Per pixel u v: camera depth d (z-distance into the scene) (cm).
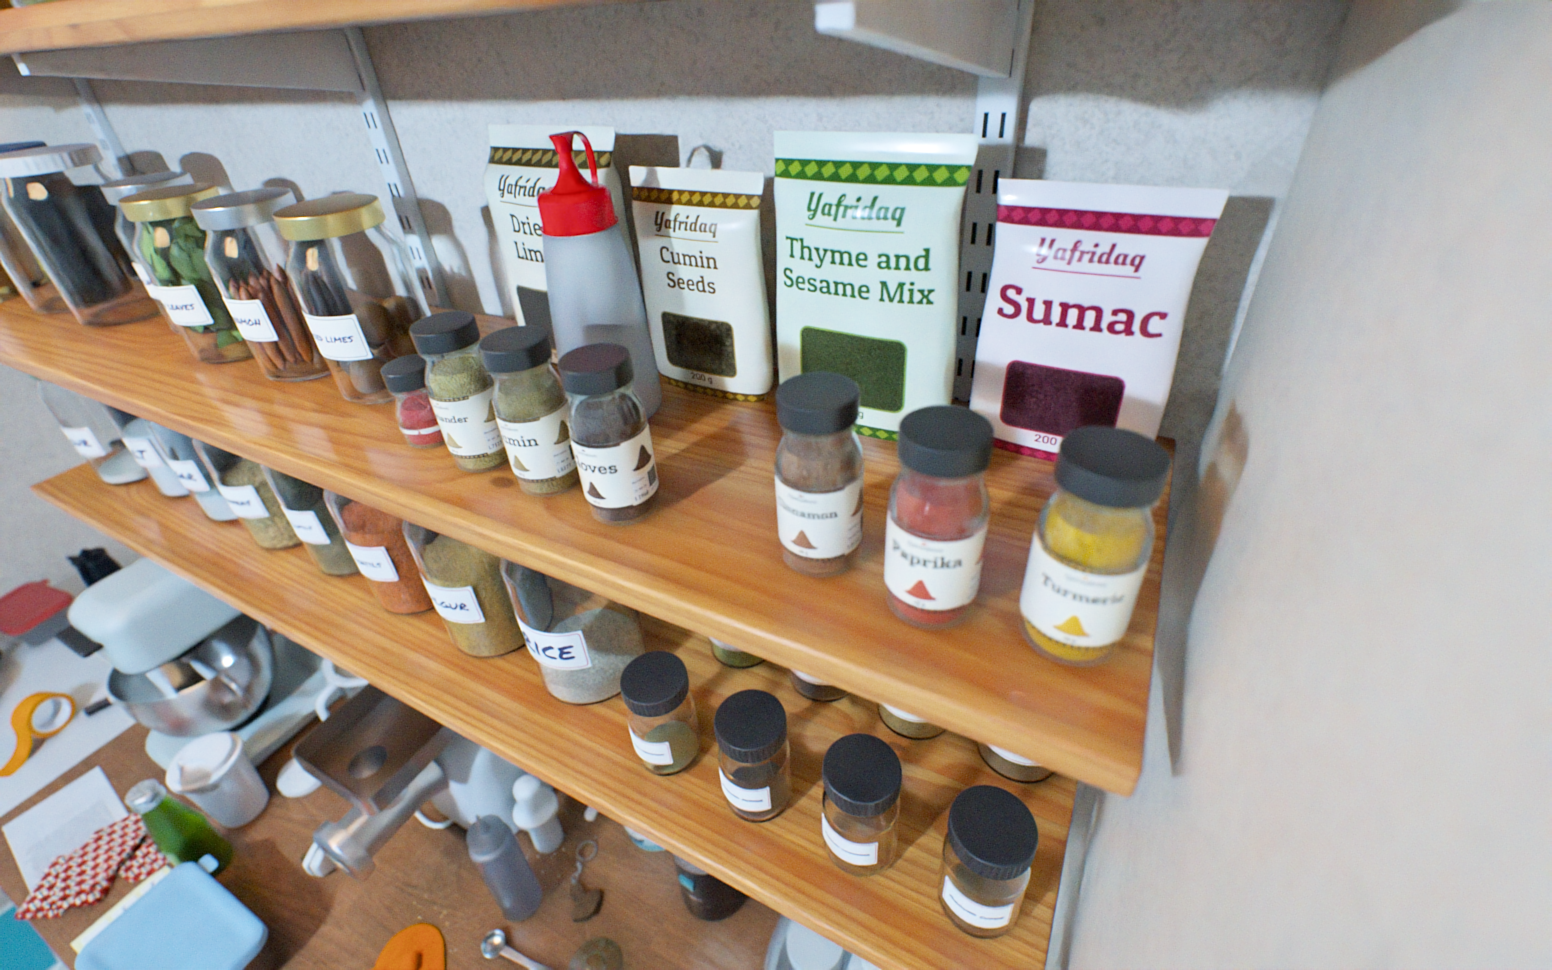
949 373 43.7
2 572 164.1
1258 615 22.7
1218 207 34.2
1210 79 36.7
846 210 40.1
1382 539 14.8
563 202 42.6
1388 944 10.9
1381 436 16.3
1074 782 55.5
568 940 90.9
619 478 39.4
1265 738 19.1
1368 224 21.4
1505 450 11.1
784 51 46.3
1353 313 20.7
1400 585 13.5
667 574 37.8
